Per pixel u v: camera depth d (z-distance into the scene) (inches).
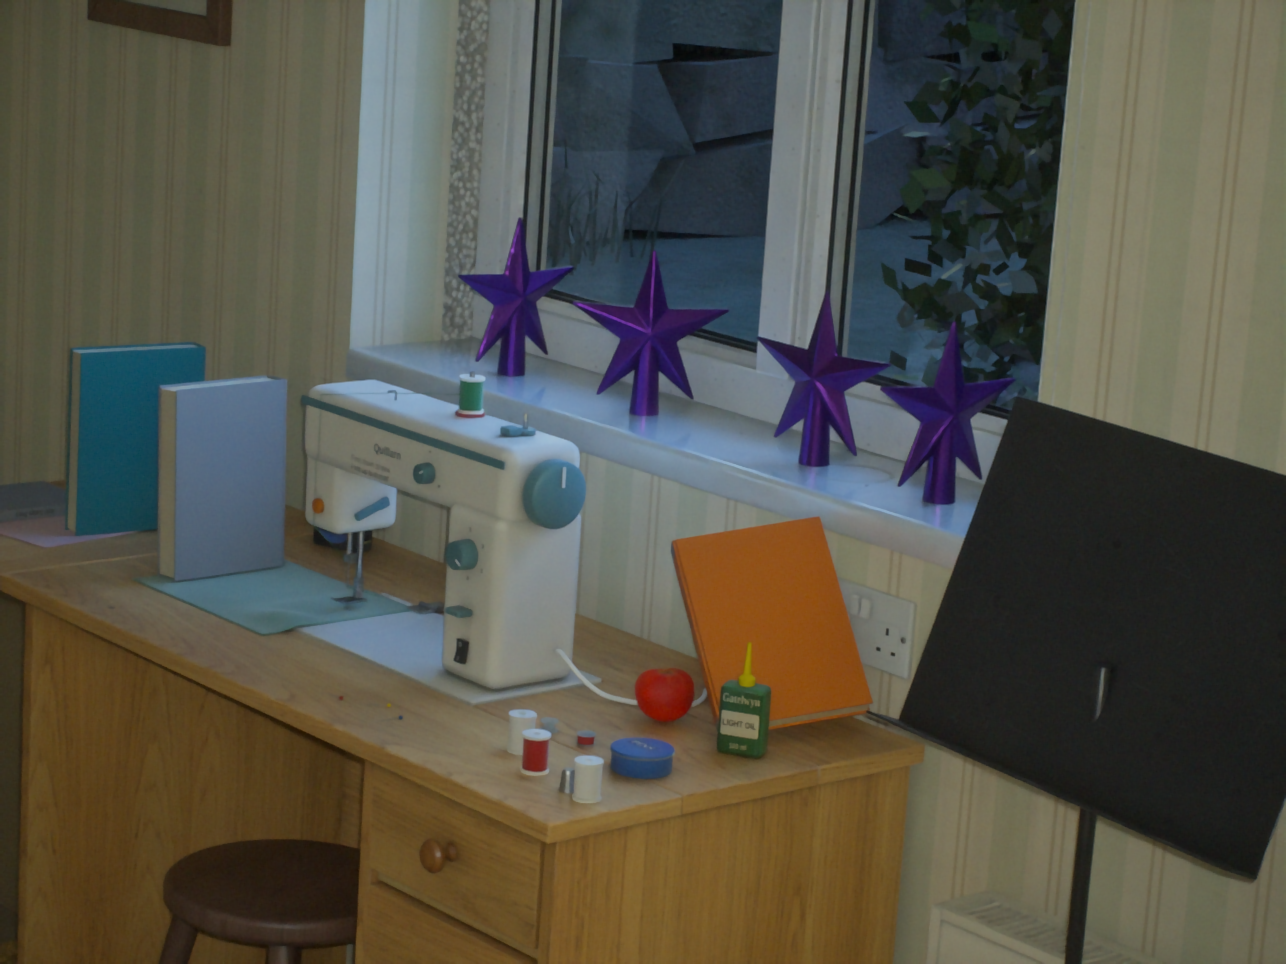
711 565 138.08
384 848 132.25
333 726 133.13
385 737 131.96
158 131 177.87
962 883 136.13
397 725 133.66
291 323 169.88
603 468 151.51
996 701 118.42
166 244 178.35
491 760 129.90
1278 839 123.05
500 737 132.97
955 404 138.74
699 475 146.09
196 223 175.86
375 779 132.27
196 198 175.62
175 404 151.52
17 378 192.15
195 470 152.83
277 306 170.71
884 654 137.85
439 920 129.85
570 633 140.72
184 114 175.73
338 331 166.71
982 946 128.68
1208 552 112.55
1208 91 122.18
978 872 135.36
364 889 133.90
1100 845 130.00
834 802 133.58
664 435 149.89
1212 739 110.14
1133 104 125.02
